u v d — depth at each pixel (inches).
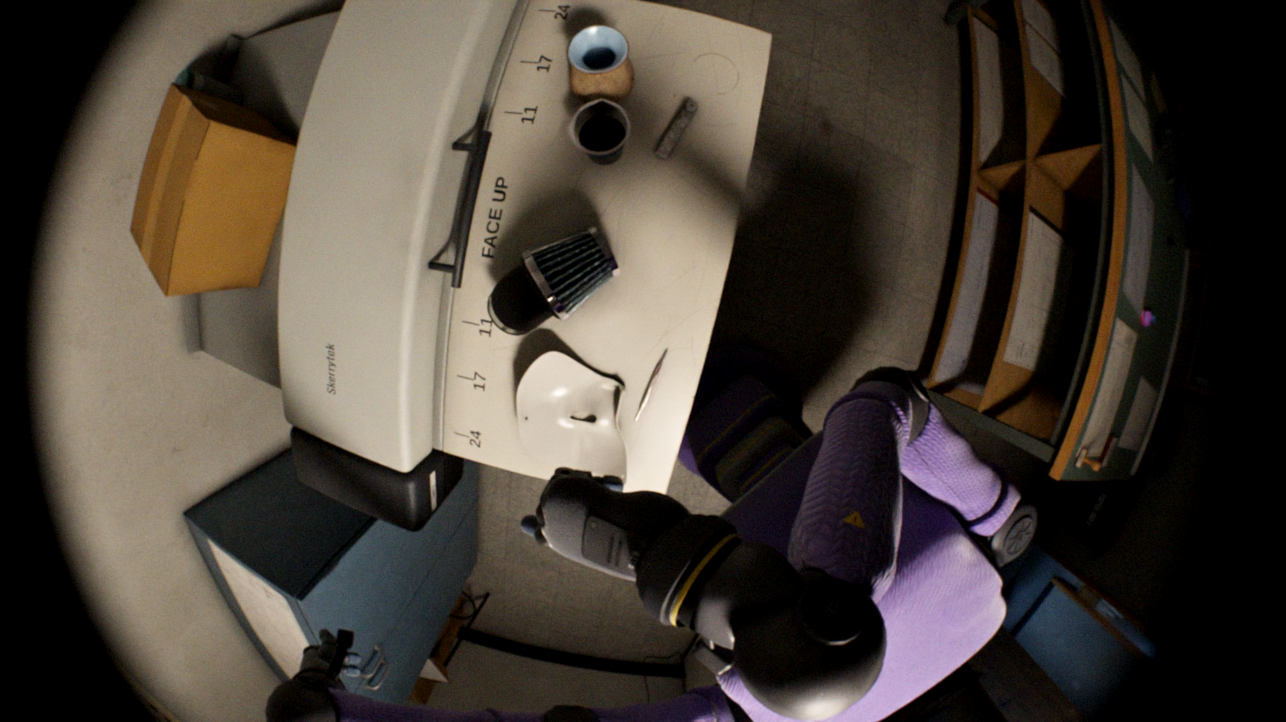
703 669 56.81
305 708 4.79
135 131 7.02
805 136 46.66
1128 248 15.25
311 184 11.78
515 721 9.41
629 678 66.22
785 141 46.96
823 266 51.05
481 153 12.71
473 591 65.90
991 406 35.56
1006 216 40.66
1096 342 18.98
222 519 16.93
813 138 46.69
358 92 10.94
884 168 47.26
